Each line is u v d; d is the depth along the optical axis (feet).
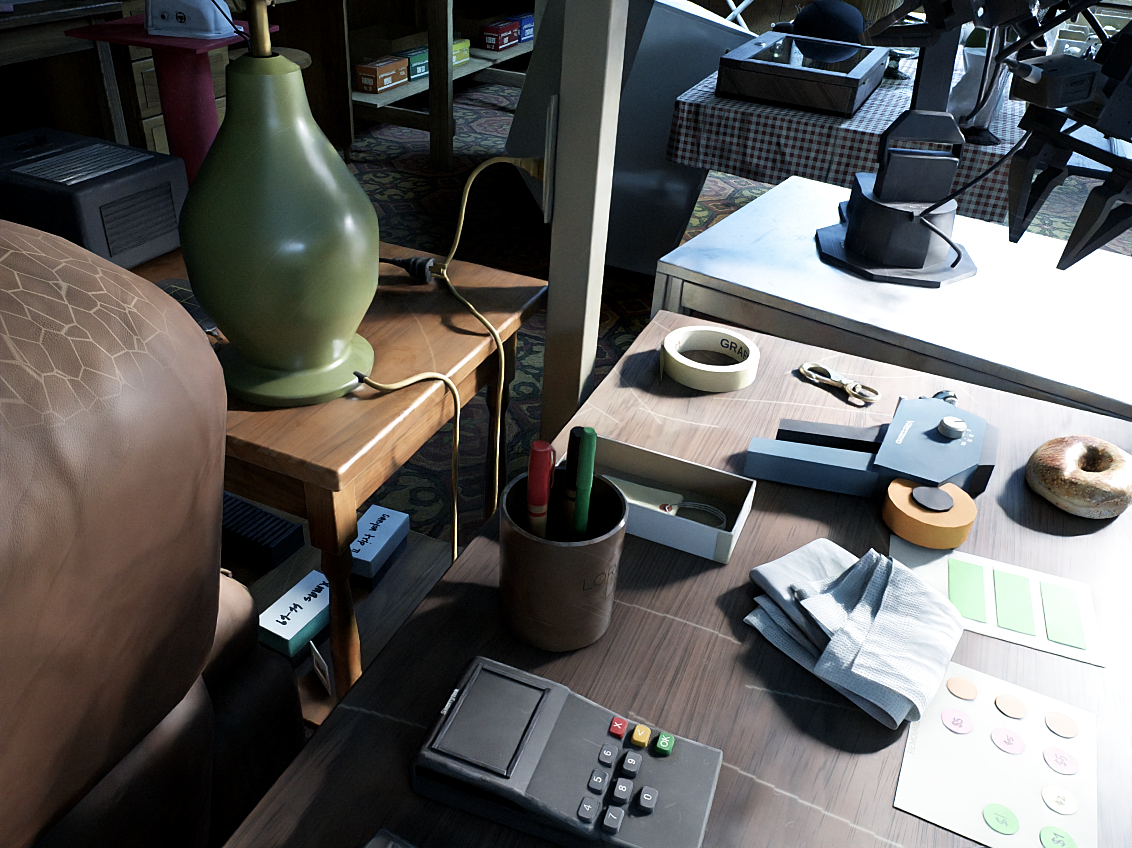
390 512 4.370
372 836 1.527
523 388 7.579
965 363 3.335
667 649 1.982
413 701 1.821
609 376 2.968
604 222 3.438
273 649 3.765
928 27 3.022
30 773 1.448
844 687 1.854
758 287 3.697
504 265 9.686
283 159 2.490
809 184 4.885
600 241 3.454
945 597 2.061
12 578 1.205
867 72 6.128
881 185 3.889
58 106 9.014
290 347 2.721
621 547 1.887
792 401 2.909
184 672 1.790
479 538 2.251
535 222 10.808
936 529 2.268
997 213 5.734
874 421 2.838
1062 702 1.925
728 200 11.931
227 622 2.576
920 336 3.414
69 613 1.351
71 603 1.345
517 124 11.863
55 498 1.235
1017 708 1.901
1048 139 2.586
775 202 4.600
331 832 1.575
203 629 1.803
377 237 2.765
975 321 3.557
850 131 5.847
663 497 2.401
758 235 4.193
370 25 14.416
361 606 4.104
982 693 1.932
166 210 3.534
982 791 1.728
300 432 2.700
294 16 11.410
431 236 10.233
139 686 1.648
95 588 1.384
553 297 3.549
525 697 1.708
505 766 1.581
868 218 3.909
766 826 1.639
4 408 1.201
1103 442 2.603
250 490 2.957
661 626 2.039
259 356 2.768
